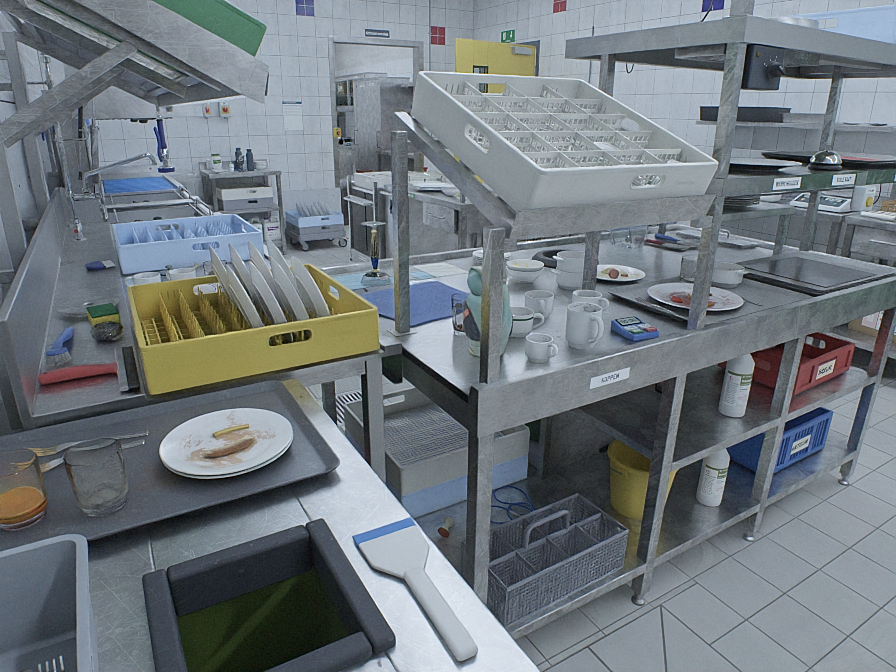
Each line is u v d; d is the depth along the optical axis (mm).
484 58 5824
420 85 1324
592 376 1288
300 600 937
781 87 4052
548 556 1653
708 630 1674
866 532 2065
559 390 1248
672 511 1927
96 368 1197
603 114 1408
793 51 1446
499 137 1105
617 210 1179
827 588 1817
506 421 1196
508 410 1189
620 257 2305
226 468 885
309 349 1288
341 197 7560
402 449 2093
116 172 5550
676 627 1687
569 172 1052
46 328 1461
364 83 8656
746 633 1660
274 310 1276
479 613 663
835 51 1389
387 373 1476
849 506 2209
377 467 1480
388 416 2302
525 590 1476
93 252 2291
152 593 665
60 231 2437
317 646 968
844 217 3237
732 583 1846
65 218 2860
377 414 1431
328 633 947
